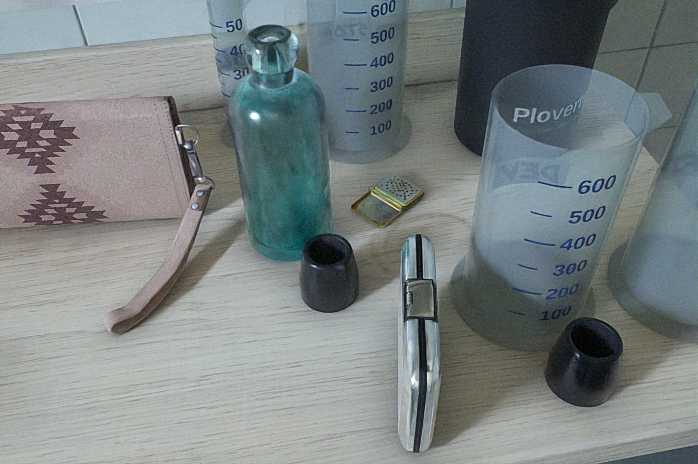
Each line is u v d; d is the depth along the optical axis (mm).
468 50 522
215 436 388
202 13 579
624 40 680
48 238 508
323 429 390
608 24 663
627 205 523
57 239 507
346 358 425
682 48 701
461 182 546
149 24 578
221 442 386
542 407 398
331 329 442
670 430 388
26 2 546
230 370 421
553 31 470
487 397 404
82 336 441
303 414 398
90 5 557
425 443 363
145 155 471
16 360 429
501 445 381
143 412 400
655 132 778
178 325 447
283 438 387
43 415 400
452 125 603
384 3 479
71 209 500
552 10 454
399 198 523
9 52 573
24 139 455
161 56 581
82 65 574
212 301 461
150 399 407
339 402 403
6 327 448
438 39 619
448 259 485
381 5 479
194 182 498
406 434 359
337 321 447
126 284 473
